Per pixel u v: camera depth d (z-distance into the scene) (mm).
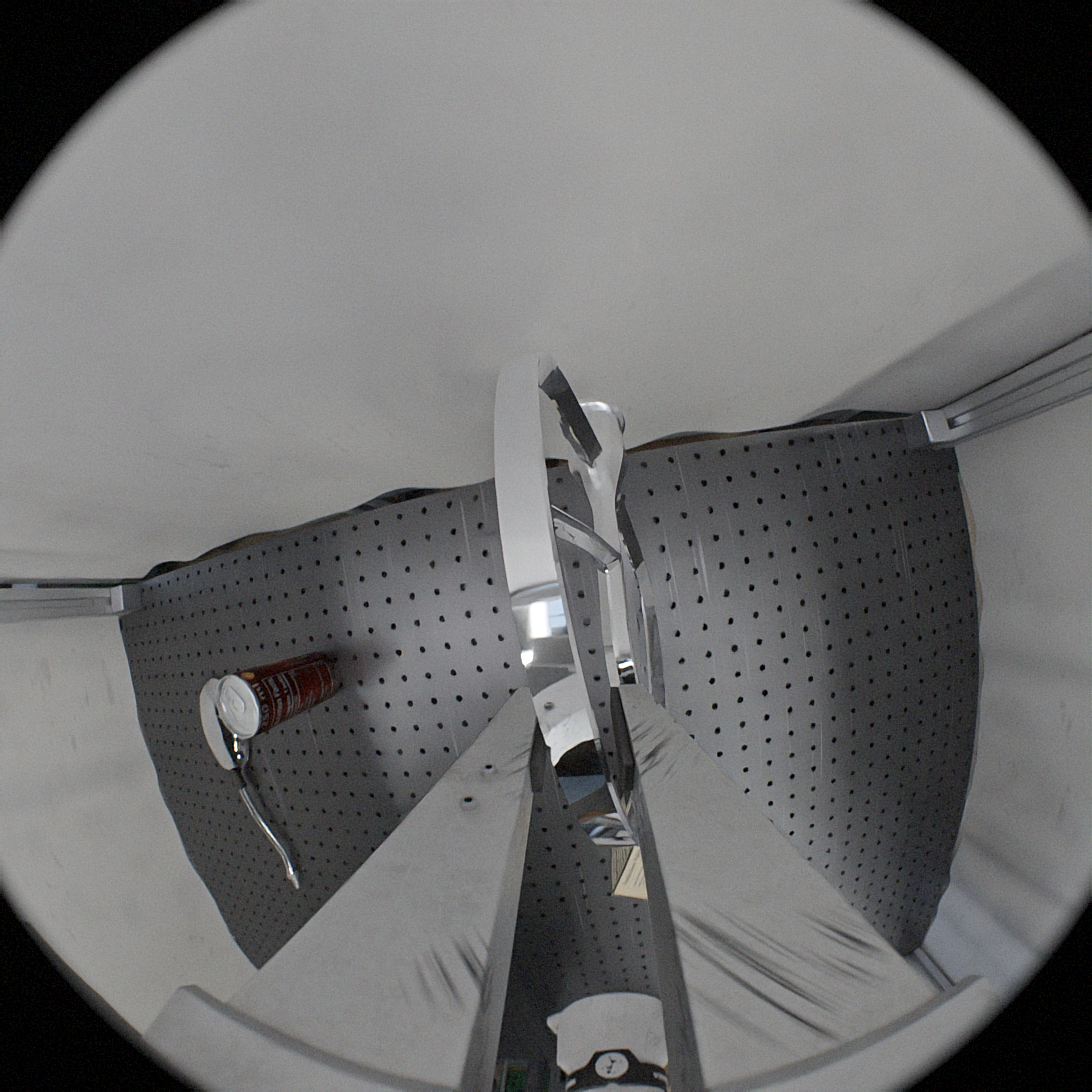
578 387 206
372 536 363
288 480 253
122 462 139
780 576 330
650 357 183
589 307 135
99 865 215
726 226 96
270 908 363
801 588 328
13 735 165
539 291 126
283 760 365
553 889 335
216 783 374
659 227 95
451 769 62
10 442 69
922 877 288
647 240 100
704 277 123
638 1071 197
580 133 61
